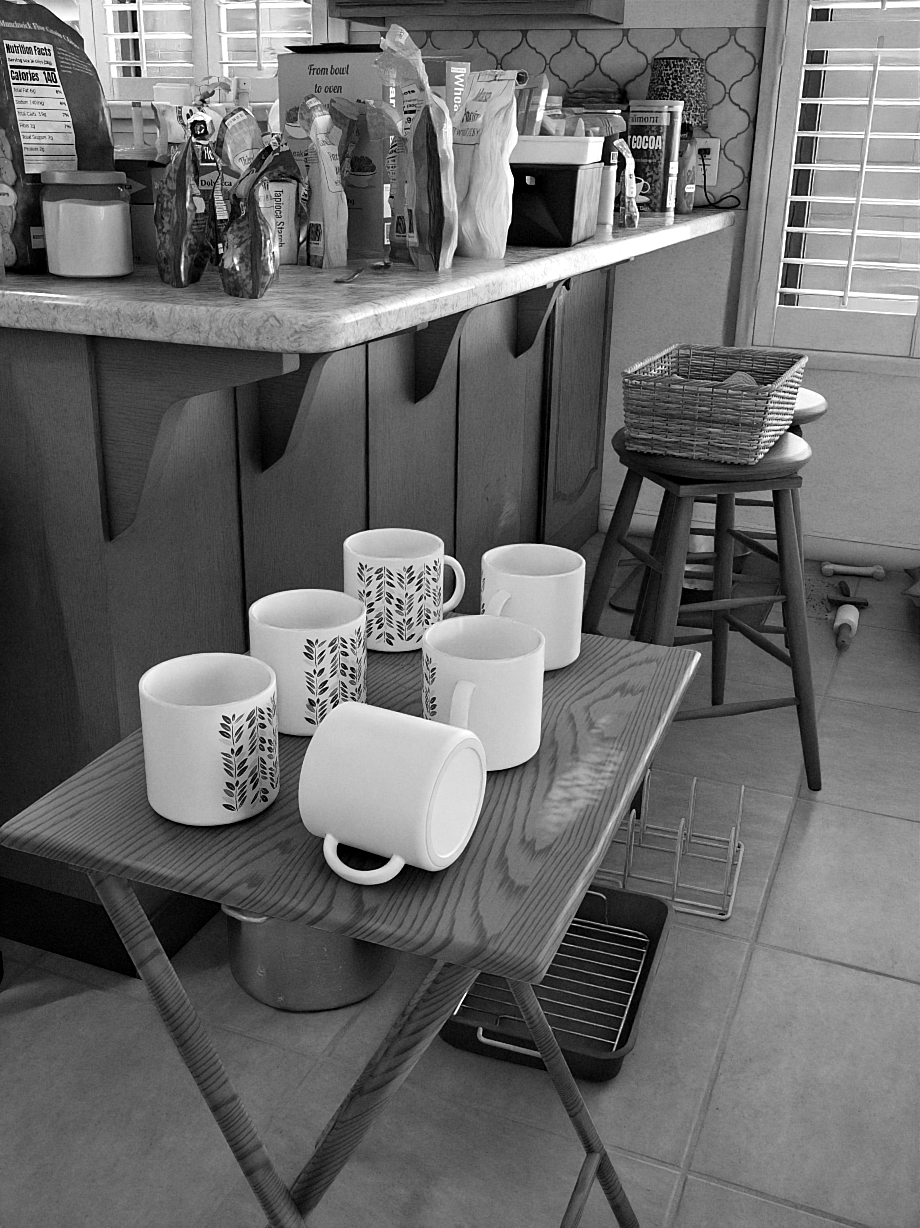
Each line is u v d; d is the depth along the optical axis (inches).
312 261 64.77
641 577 127.20
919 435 125.65
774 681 103.68
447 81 73.38
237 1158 33.48
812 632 114.20
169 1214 51.59
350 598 37.32
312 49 73.63
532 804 32.66
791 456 77.94
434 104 63.39
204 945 68.63
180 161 53.00
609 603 119.43
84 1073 59.17
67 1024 62.37
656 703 38.65
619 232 92.67
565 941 69.49
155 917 65.21
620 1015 63.72
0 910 68.22
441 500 95.26
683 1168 54.44
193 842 30.60
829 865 77.47
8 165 57.28
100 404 54.78
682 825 71.79
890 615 118.71
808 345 125.50
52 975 65.95
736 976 67.01
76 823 31.32
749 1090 58.99
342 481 78.77
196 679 33.10
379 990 65.32
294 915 28.36
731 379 84.54
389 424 84.13
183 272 54.97
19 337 54.76
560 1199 52.72
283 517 72.27
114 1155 54.49
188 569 63.71
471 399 97.93
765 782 87.33
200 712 29.91
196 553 64.18
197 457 62.89
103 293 52.70
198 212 55.72
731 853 72.60
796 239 128.67
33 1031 61.84
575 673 40.69
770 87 118.92
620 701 38.74
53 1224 51.00
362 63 70.60
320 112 63.79
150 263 64.31
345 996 63.55
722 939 70.08
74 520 57.03
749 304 126.25
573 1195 47.86
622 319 133.26
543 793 33.22
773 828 81.51
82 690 60.40
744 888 74.90
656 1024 63.25
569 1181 53.63
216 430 64.15
